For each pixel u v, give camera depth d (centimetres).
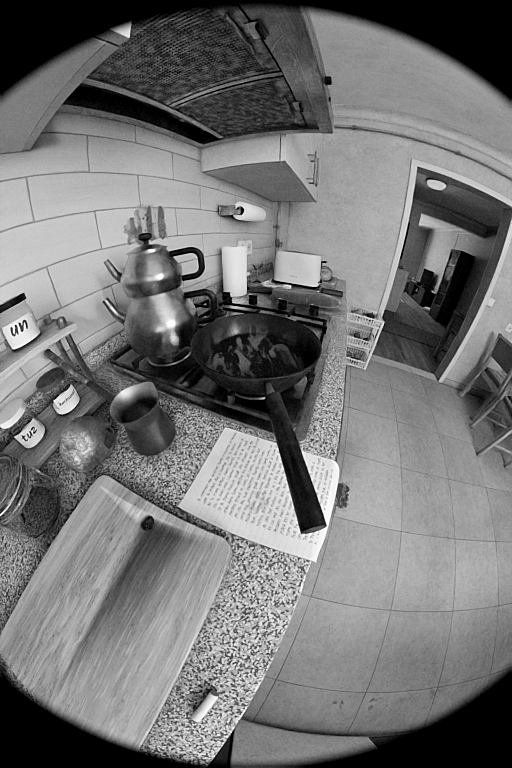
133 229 40.8
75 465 22.2
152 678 5.7
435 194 165.0
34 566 11.6
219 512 22.4
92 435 24.5
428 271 430.3
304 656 39.3
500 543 52.6
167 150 34.6
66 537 15.4
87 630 7.8
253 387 29.1
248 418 33.5
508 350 97.2
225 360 37.7
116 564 14.7
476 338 135.1
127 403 27.5
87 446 23.4
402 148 70.4
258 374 34.7
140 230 42.9
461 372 163.2
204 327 39.5
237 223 85.8
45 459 23.8
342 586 64.2
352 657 35.1
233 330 44.9
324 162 105.5
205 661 8.7
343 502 98.7
